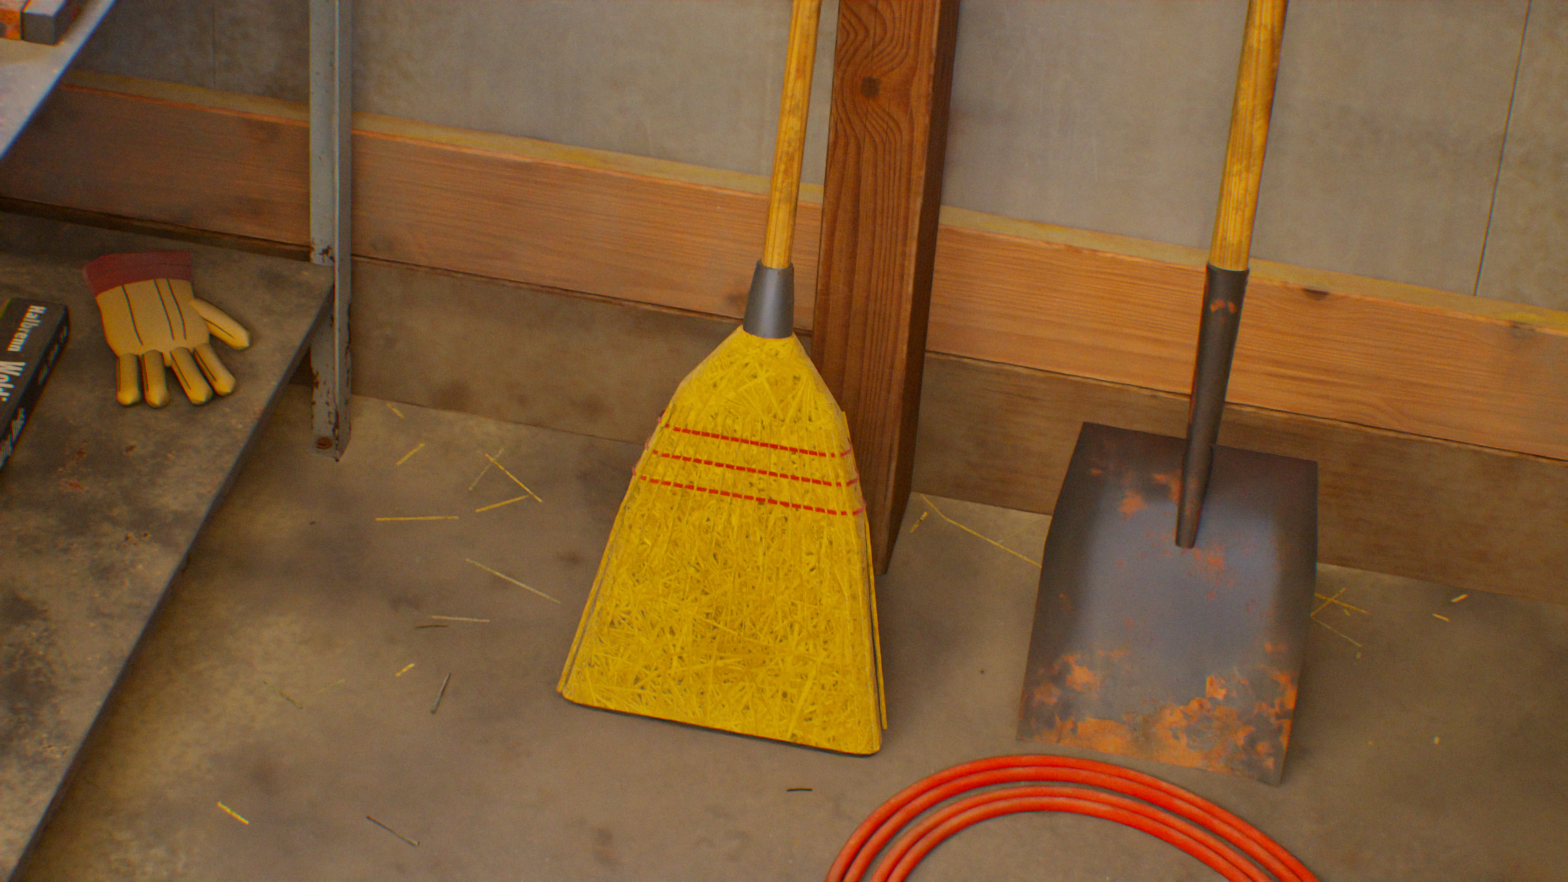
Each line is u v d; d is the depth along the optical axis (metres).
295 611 3.456
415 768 3.289
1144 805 3.291
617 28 3.485
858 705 3.309
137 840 3.188
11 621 3.099
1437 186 3.400
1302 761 3.371
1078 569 3.333
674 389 3.653
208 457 3.302
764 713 3.325
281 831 3.210
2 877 2.846
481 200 3.575
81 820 3.203
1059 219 3.504
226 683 3.366
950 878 3.217
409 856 3.196
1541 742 3.412
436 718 3.346
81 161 3.645
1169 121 3.421
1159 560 3.323
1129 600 3.334
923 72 3.238
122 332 3.412
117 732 3.300
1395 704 3.445
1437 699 3.455
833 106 3.276
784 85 3.161
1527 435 3.481
